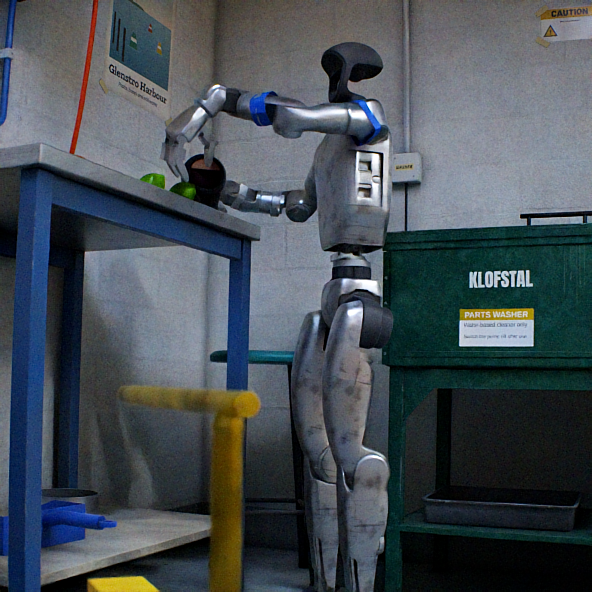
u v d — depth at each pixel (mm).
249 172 2854
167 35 2652
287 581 2275
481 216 2519
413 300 2004
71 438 2142
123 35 2434
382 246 1877
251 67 2875
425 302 1992
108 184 1458
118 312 2430
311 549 1992
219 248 1866
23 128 2056
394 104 2652
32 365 1305
